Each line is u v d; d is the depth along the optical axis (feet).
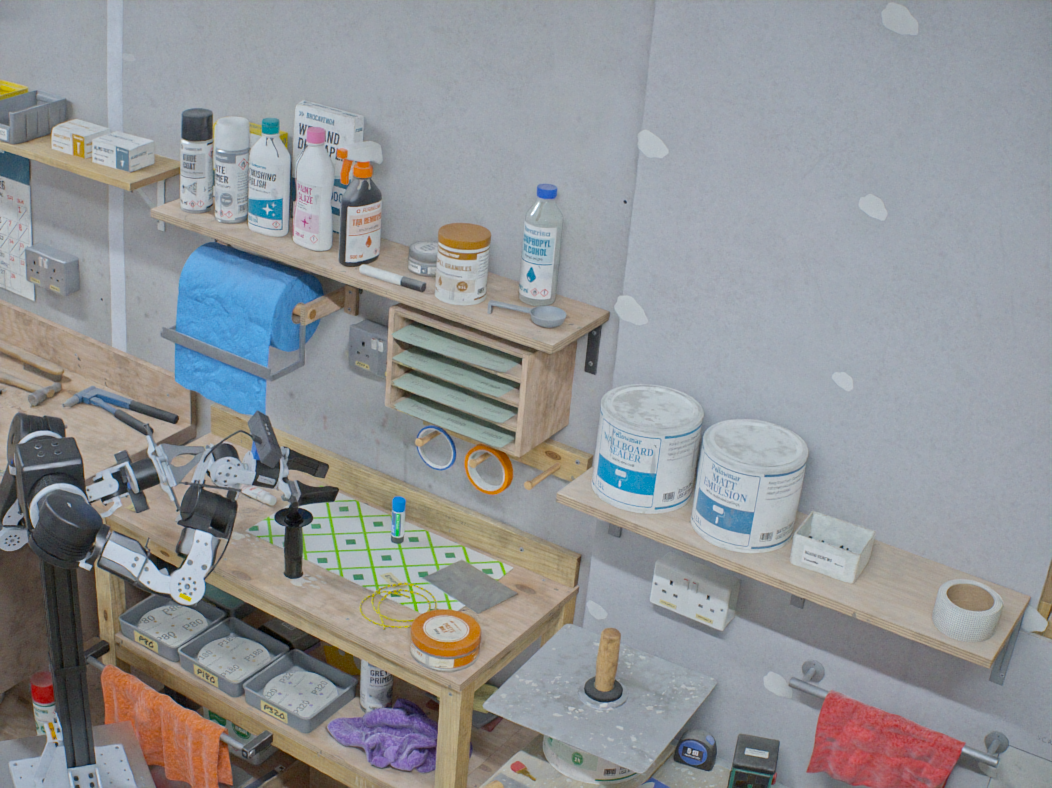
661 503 8.060
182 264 10.616
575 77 8.366
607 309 8.782
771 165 7.612
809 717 8.645
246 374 9.635
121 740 9.930
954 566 7.798
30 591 10.396
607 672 8.528
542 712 8.479
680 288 8.158
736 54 7.502
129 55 10.220
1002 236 7.054
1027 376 7.221
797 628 8.484
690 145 7.827
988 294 7.196
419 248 9.021
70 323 11.558
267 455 8.171
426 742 9.405
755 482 7.610
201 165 9.528
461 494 9.891
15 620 10.341
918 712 8.219
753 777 8.468
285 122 9.640
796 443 7.845
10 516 9.010
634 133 8.286
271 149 9.155
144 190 10.583
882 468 7.847
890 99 7.135
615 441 7.972
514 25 8.462
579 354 8.999
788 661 8.595
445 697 8.755
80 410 11.094
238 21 9.571
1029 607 7.622
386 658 8.936
